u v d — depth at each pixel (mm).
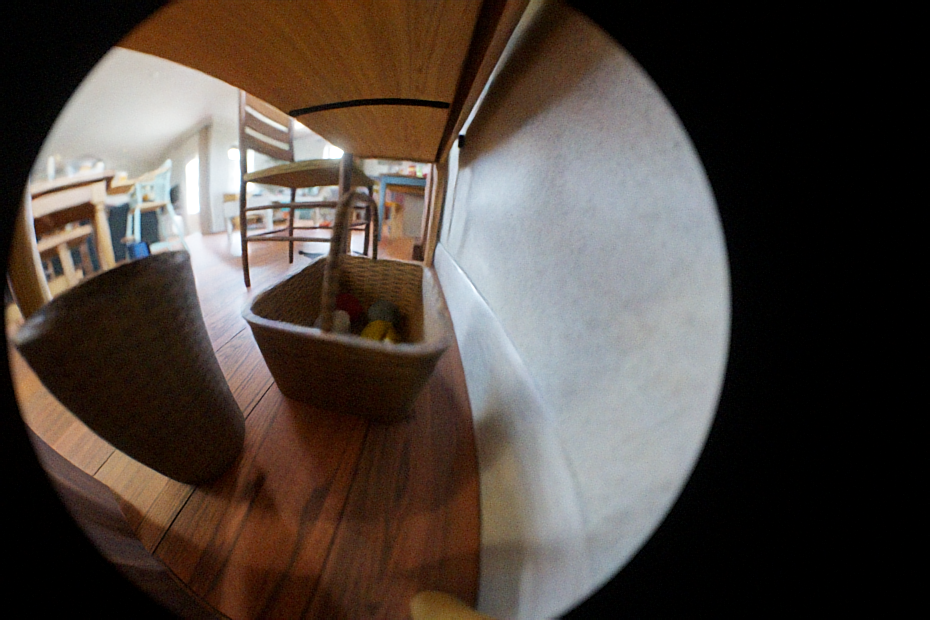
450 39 89
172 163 2730
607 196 69
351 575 76
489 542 86
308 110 343
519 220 245
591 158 73
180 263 109
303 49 124
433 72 175
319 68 180
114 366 51
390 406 239
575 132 80
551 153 133
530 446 120
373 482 185
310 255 1156
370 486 180
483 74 142
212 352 175
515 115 187
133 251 620
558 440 95
